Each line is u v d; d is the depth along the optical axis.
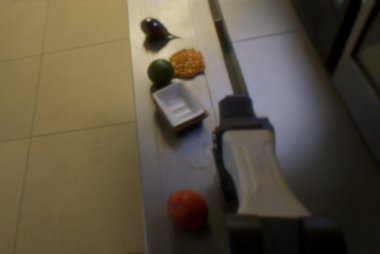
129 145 1.858
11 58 2.502
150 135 0.892
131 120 1.949
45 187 1.831
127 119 1.959
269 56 0.884
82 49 2.387
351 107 0.725
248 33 0.943
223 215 0.740
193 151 0.840
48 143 1.990
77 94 2.157
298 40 0.892
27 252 1.655
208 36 1.045
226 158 0.492
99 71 2.228
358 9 0.686
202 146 0.842
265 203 0.350
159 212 0.774
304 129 0.752
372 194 0.654
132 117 1.959
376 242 0.613
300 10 0.901
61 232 1.672
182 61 0.990
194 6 1.135
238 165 0.426
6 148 2.040
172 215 0.707
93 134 1.954
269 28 0.937
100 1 2.650
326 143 0.724
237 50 0.918
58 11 2.698
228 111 0.593
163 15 1.145
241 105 0.592
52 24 2.622
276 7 0.974
